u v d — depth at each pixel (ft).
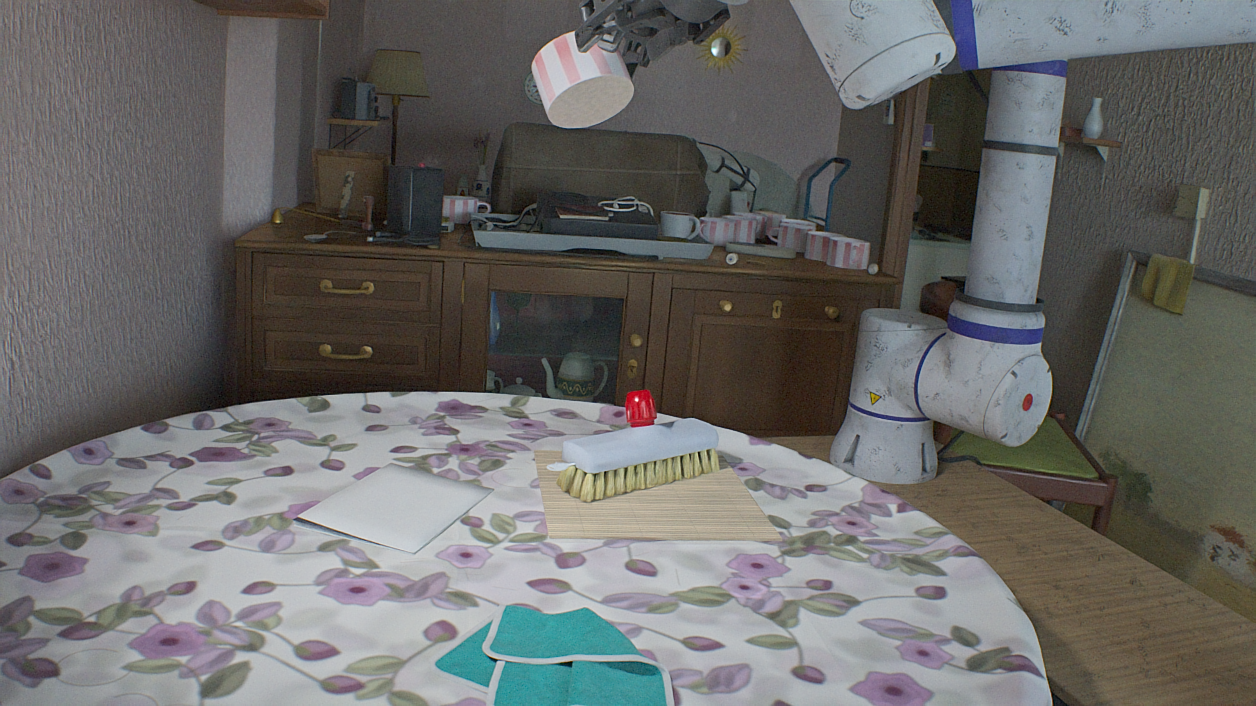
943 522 5.133
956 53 2.738
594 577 3.288
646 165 8.106
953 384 5.219
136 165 5.387
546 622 2.910
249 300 6.441
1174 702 3.459
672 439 4.164
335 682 2.528
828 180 17.958
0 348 3.774
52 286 4.297
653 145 8.095
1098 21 2.589
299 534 3.386
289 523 3.465
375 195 7.940
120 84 5.000
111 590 2.840
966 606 3.260
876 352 5.642
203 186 6.895
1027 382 5.083
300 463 4.049
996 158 4.940
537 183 7.977
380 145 16.583
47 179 4.153
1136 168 9.470
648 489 4.092
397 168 7.076
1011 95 4.829
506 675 2.606
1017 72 4.789
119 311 5.259
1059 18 2.617
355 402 4.883
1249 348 7.705
